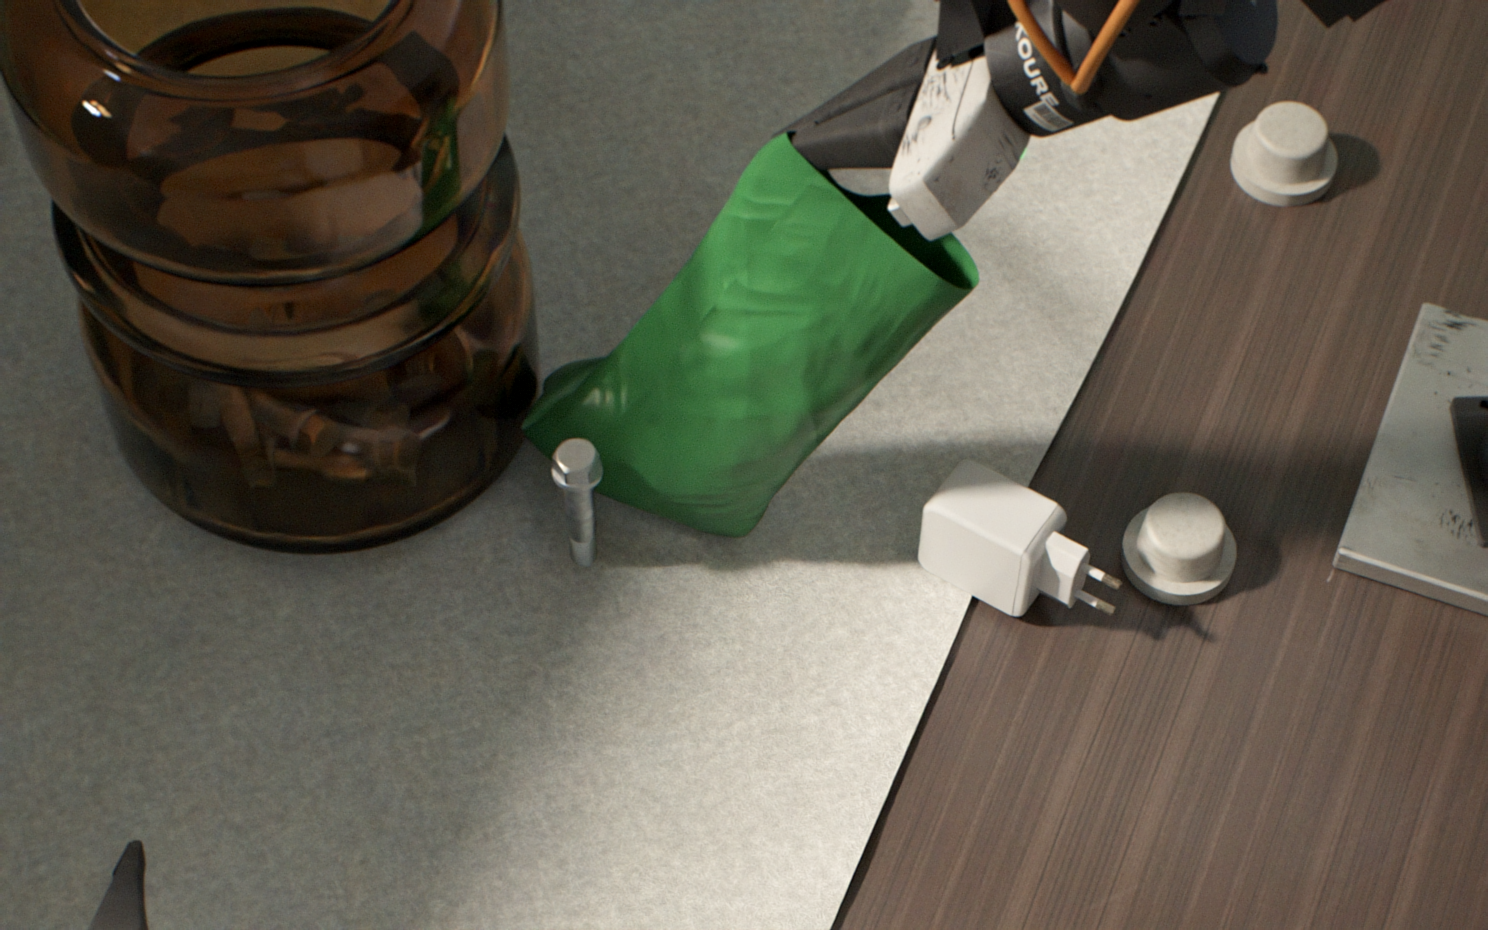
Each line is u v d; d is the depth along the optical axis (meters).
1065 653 1.146
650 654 1.129
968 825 1.103
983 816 1.106
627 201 1.248
